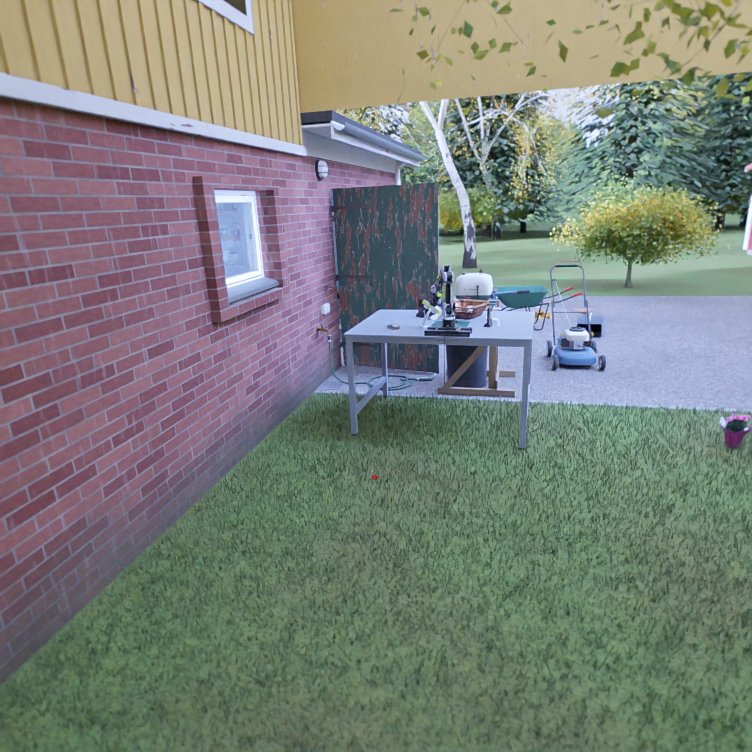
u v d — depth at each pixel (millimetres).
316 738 1957
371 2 4533
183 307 3376
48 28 2323
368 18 4576
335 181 6064
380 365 6333
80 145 2541
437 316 4611
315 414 4993
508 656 2244
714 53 4078
